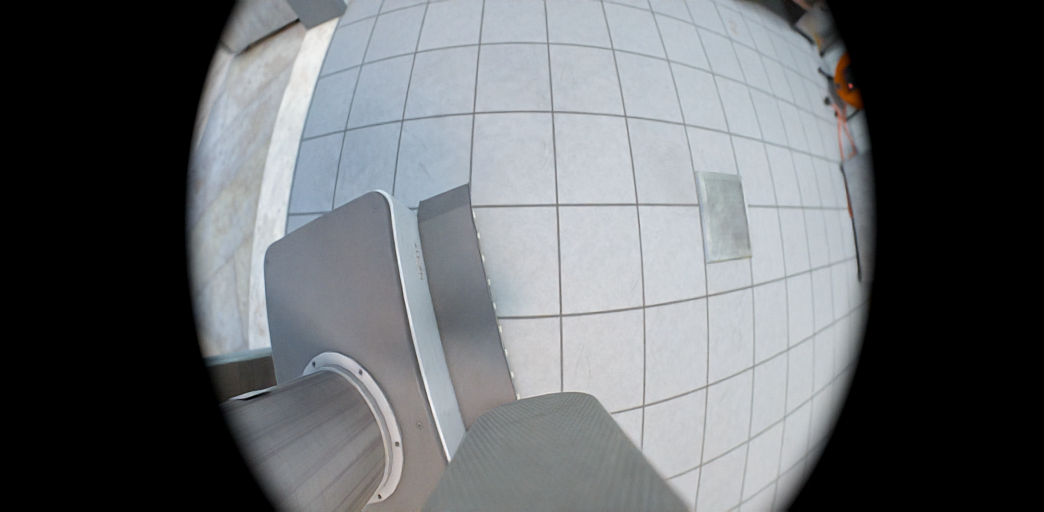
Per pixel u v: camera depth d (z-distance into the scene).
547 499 0.071
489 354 0.383
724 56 0.703
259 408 0.119
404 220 0.356
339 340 0.273
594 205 0.573
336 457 0.157
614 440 0.101
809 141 0.676
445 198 0.453
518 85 0.622
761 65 0.722
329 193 0.552
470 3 0.678
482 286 0.402
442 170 0.573
